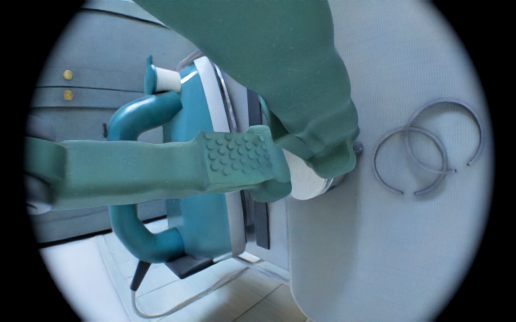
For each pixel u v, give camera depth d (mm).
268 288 415
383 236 146
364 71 145
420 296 128
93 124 721
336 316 178
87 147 57
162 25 896
